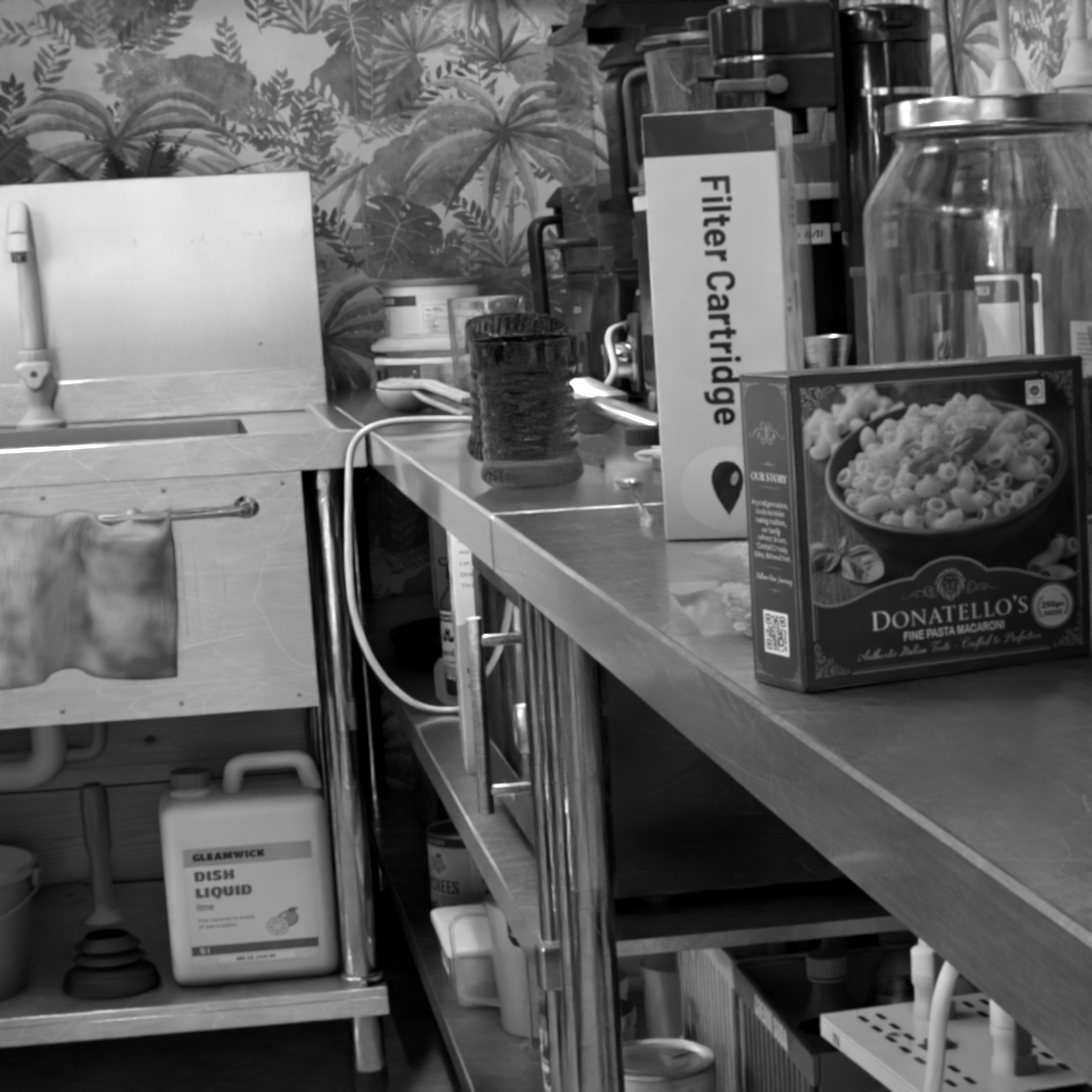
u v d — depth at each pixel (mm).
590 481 1821
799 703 877
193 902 2698
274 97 3482
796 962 2029
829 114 2190
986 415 916
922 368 902
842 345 2072
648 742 1742
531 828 1921
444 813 3393
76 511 2516
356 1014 2690
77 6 3423
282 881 2711
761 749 885
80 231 3119
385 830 3337
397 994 3151
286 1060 2902
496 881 1914
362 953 2688
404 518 3590
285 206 3155
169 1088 2817
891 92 2146
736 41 2134
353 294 3536
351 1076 2832
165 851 2694
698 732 995
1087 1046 571
